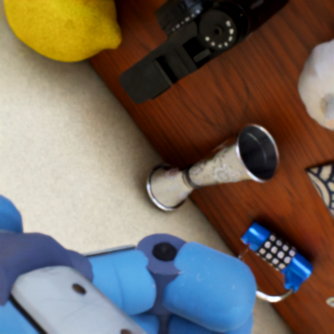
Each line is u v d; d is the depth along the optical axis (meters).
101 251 0.083
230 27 0.212
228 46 0.219
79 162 0.364
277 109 0.303
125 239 0.371
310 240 0.360
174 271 0.080
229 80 0.312
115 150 0.389
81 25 0.290
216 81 0.320
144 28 0.330
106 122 0.391
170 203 0.381
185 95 0.346
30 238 0.059
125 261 0.080
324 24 0.247
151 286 0.079
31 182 0.334
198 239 0.419
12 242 0.055
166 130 0.385
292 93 0.288
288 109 0.297
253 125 0.310
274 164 0.316
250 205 0.378
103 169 0.377
